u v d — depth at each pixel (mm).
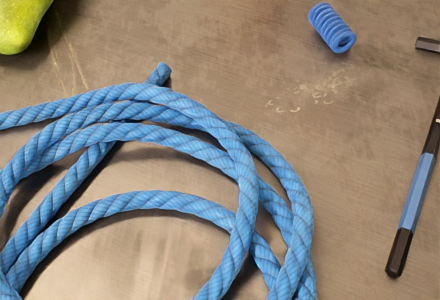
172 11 542
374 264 382
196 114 438
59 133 432
